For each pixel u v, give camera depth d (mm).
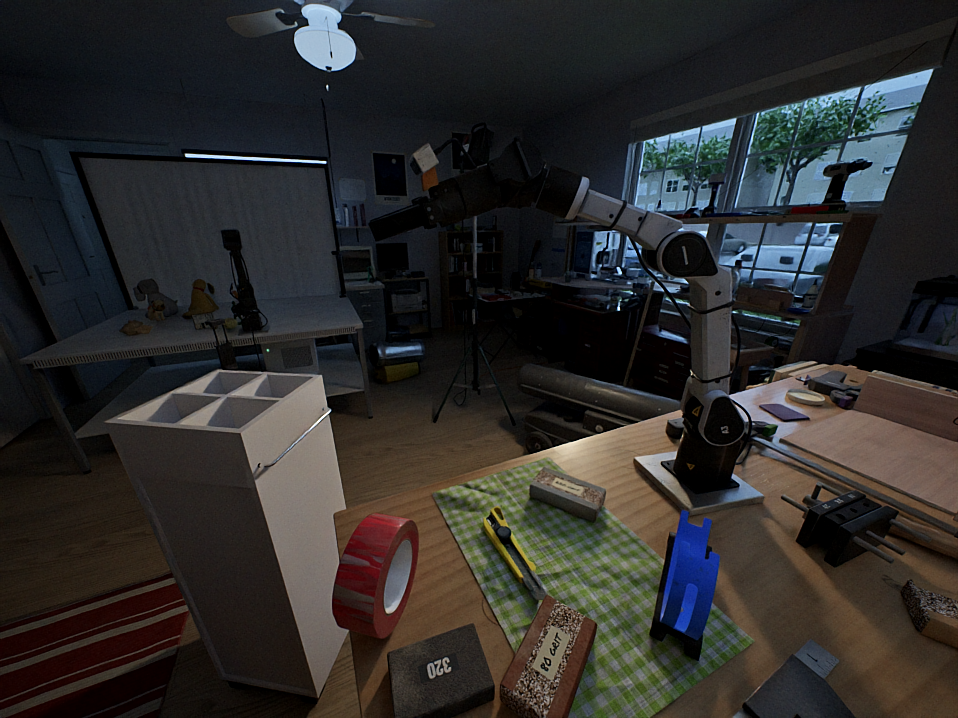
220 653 1050
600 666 388
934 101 1719
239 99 3414
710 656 395
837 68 1977
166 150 5547
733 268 2434
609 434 818
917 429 811
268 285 3232
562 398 2066
